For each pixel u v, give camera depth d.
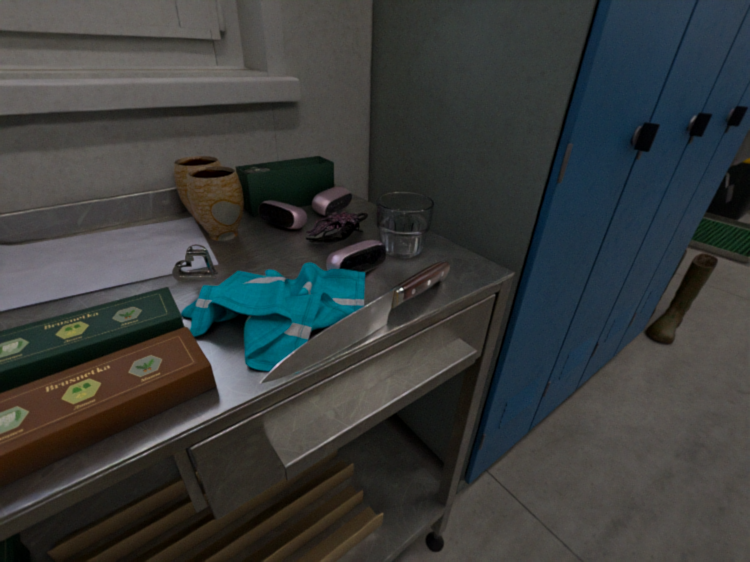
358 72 0.858
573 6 0.516
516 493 1.156
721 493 1.175
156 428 0.325
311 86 0.806
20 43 0.607
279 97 0.747
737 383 1.580
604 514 1.111
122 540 0.775
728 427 1.389
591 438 1.331
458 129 0.726
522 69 0.596
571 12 0.520
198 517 0.864
